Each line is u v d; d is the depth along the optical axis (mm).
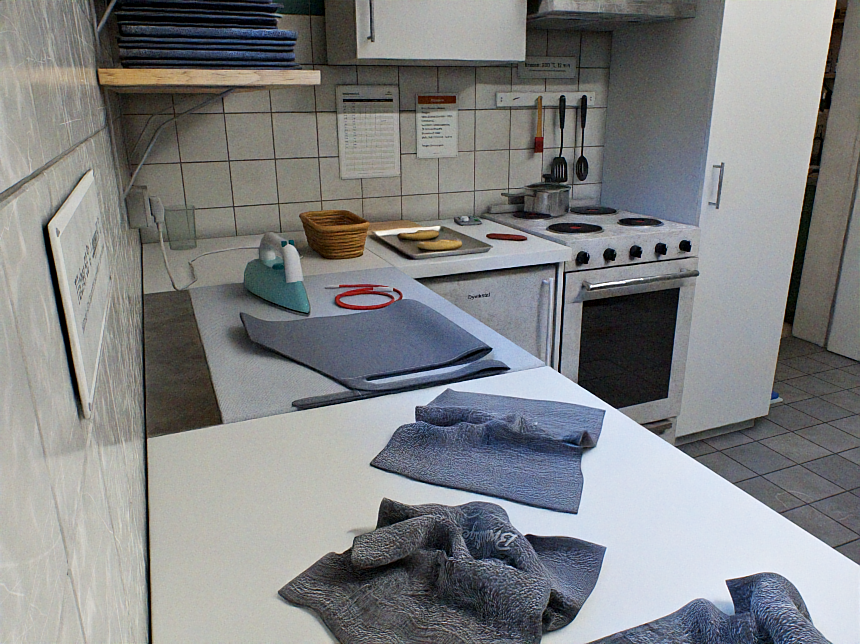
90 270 459
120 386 641
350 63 2157
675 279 2291
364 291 1552
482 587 578
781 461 2561
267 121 2195
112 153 1111
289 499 763
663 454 852
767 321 2594
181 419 957
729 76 2183
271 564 656
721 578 631
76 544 300
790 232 2502
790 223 2489
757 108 2268
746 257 2450
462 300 1985
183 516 733
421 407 901
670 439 2526
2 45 289
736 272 2452
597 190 2782
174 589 623
